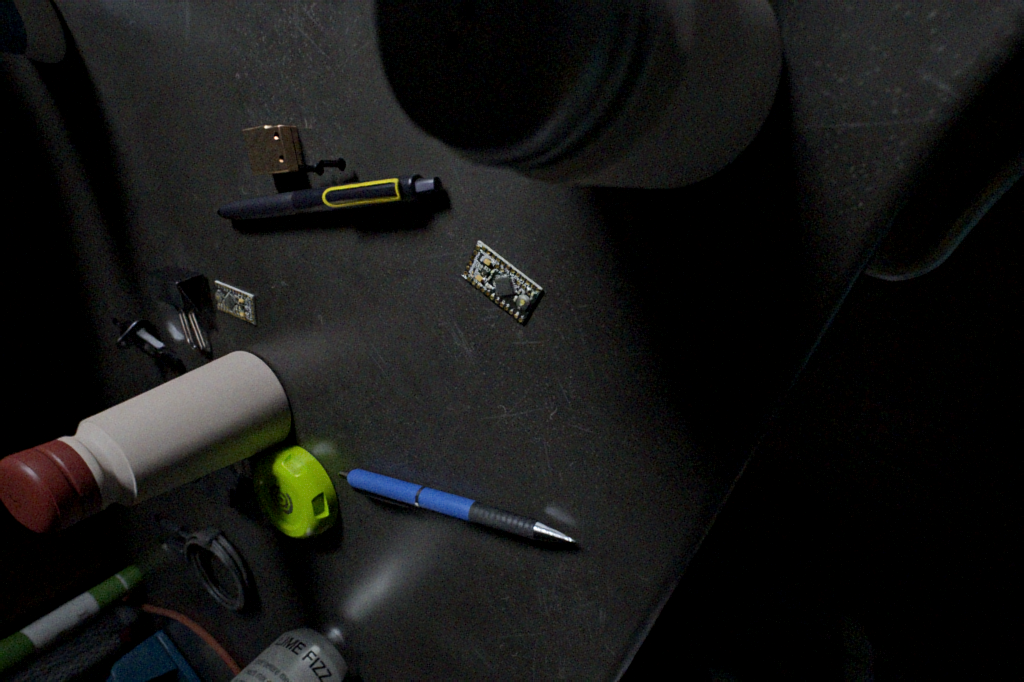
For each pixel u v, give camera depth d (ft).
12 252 1.384
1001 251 2.289
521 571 0.835
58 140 1.108
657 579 0.709
